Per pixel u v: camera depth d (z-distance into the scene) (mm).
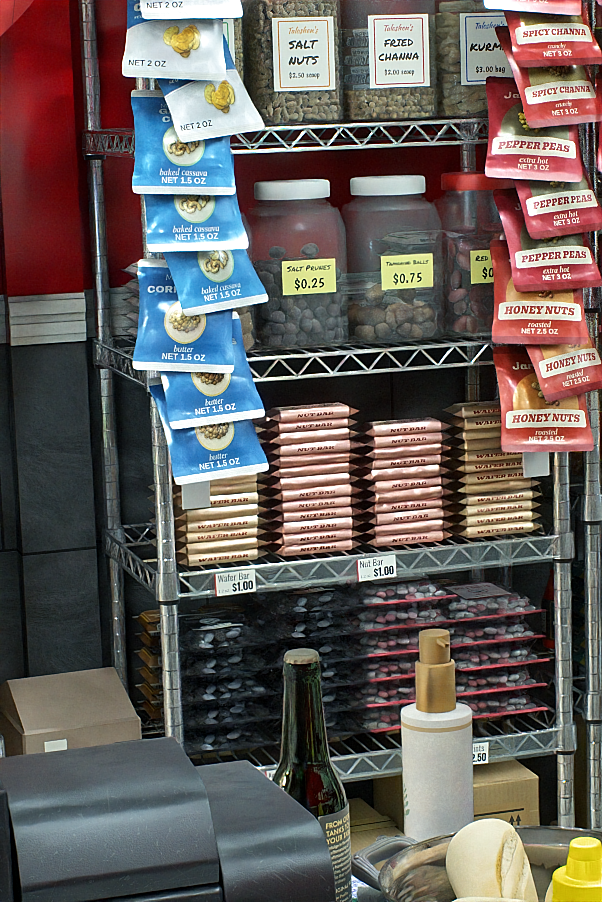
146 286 2784
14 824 1203
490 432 3030
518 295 2904
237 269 2776
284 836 1253
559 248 2897
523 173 2864
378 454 2982
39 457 3145
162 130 2721
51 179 3091
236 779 1361
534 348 2909
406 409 3351
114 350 3020
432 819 1694
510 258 2887
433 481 3015
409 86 2930
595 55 2863
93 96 3091
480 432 3026
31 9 3047
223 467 2785
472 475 3029
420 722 1684
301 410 2942
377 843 1635
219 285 2759
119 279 3183
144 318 2769
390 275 2955
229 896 1227
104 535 3196
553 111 2860
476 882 1575
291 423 2941
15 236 3087
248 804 1304
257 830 1255
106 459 3177
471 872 1580
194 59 2697
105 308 3142
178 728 2927
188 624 3026
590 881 1344
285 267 2921
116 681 3019
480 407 3022
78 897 1202
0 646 3210
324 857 1248
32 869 1195
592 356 2957
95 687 3003
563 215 2892
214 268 2754
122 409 3213
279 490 2957
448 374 3364
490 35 2960
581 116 2879
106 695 2991
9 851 1185
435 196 3314
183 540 2917
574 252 2904
